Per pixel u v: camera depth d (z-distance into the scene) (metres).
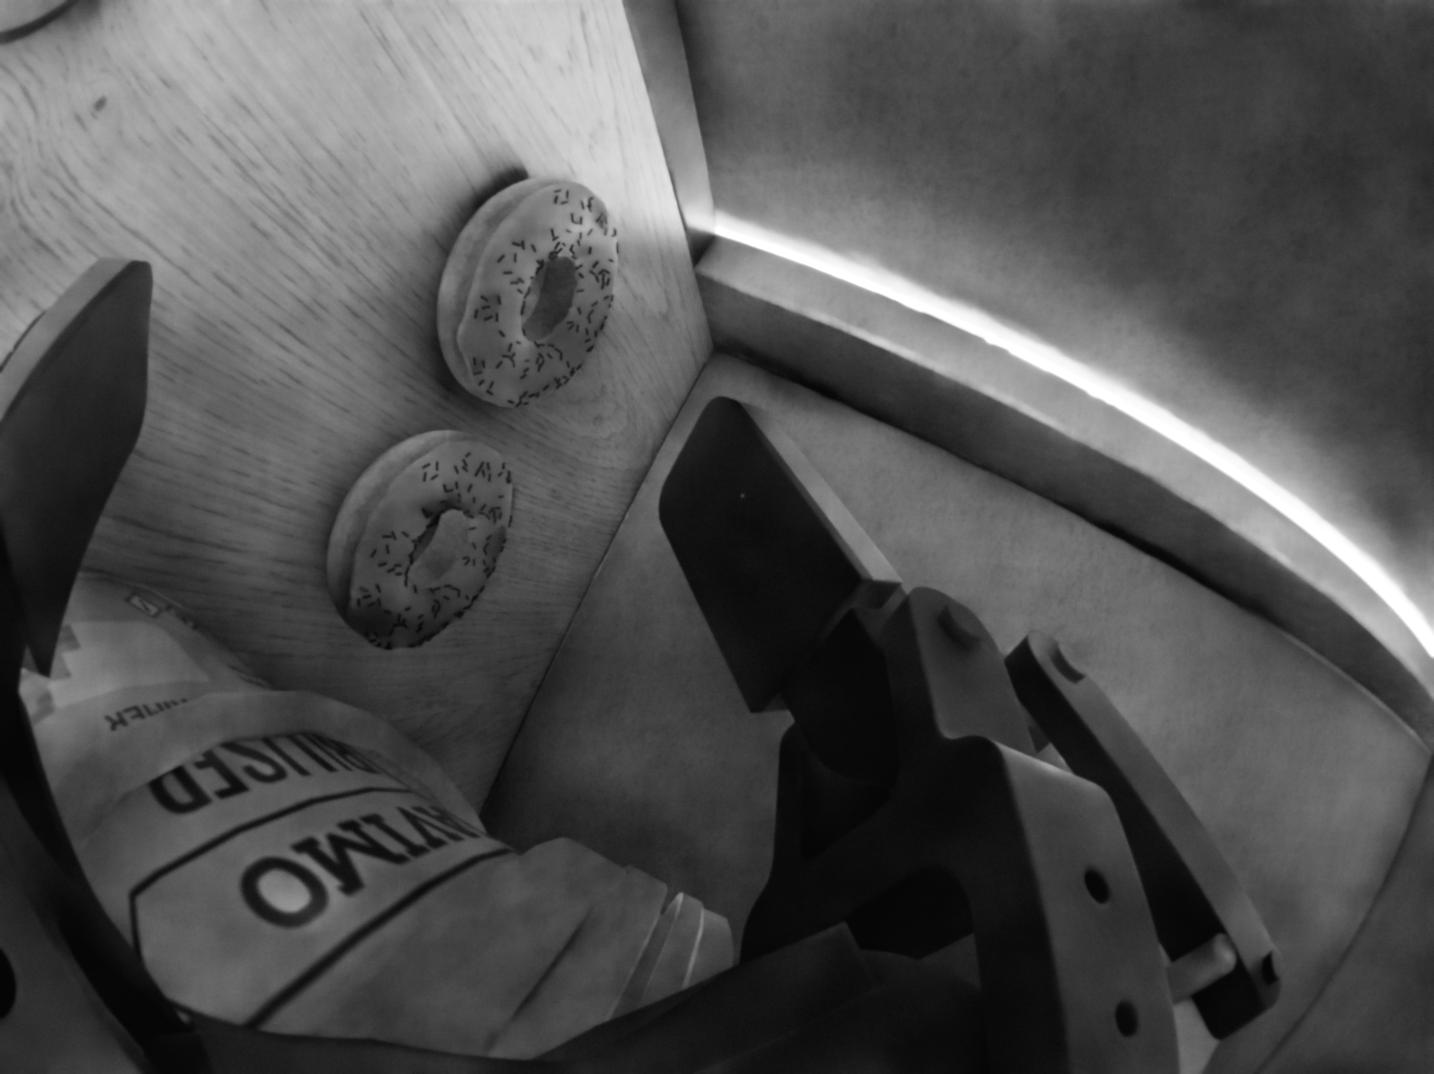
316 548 0.208
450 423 0.261
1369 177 0.107
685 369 0.525
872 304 0.424
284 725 0.105
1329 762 0.411
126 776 0.056
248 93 0.097
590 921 0.087
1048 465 0.454
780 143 0.336
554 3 0.178
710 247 0.448
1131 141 0.206
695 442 0.083
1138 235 0.256
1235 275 0.232
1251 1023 0.333
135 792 0.062
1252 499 0.364
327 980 0.056
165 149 0.082
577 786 0.503
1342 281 0.174
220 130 0.096
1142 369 0.353
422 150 0.169
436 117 0.166
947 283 0.392
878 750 0.056
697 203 0.389
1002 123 0.242
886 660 0.053
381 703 0.292
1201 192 0.204
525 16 0.170
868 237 0.387
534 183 0.208
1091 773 0.051
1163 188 0.218
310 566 0.208
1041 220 0.290
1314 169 0.138
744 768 0.493
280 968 0.053
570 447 0.388
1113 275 0.294
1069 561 0.497
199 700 0.081
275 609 0.196
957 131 0.263
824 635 0.060
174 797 0.068
